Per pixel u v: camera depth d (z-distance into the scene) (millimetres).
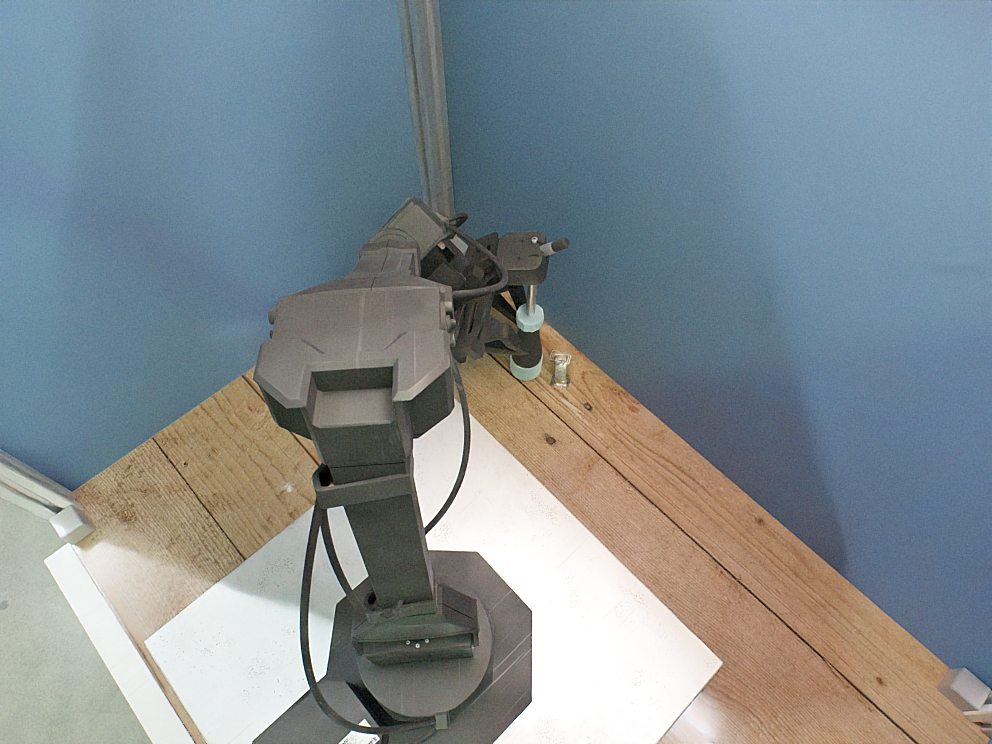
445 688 576
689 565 722
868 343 496
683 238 577
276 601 690
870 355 501
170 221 616
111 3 466
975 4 320
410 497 376
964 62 338
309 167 691
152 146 556
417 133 760
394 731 512
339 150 705
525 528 728
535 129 640
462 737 621
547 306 847
